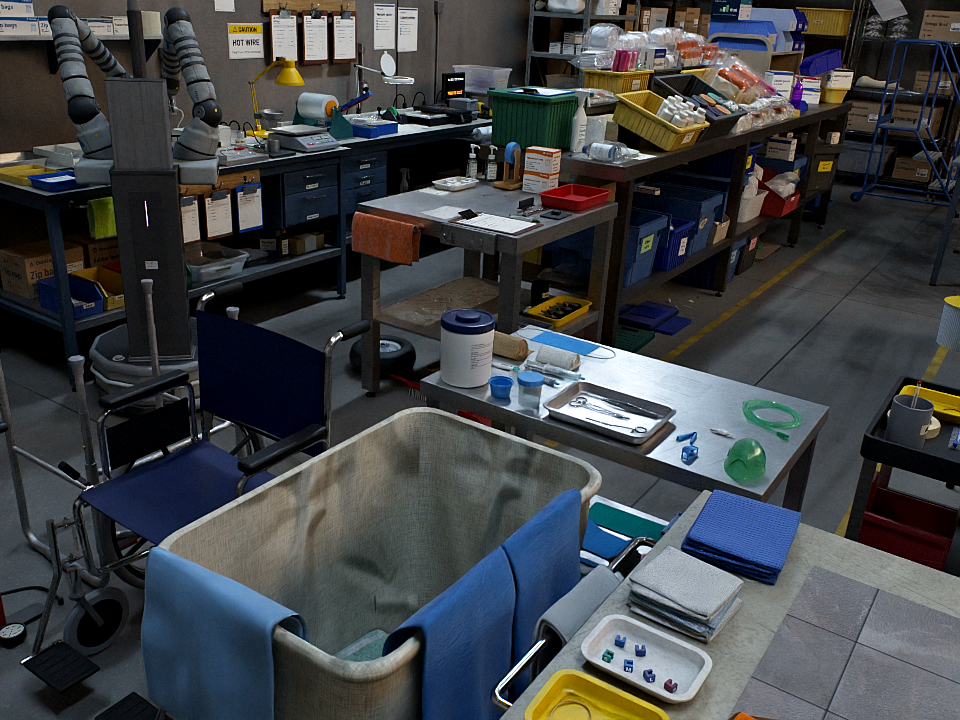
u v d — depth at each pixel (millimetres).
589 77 5062
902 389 2238
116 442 2336
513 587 1504
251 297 5246
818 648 1308
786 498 2193
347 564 1974
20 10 3925
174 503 2261
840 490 3460
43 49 4200
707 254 5216
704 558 1496
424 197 3876
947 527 2262
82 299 4056
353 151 5237
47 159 4172
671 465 1815
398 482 2075
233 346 2389
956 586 1473
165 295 3566
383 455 2001
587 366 2279
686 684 1225
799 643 1316
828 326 5260
